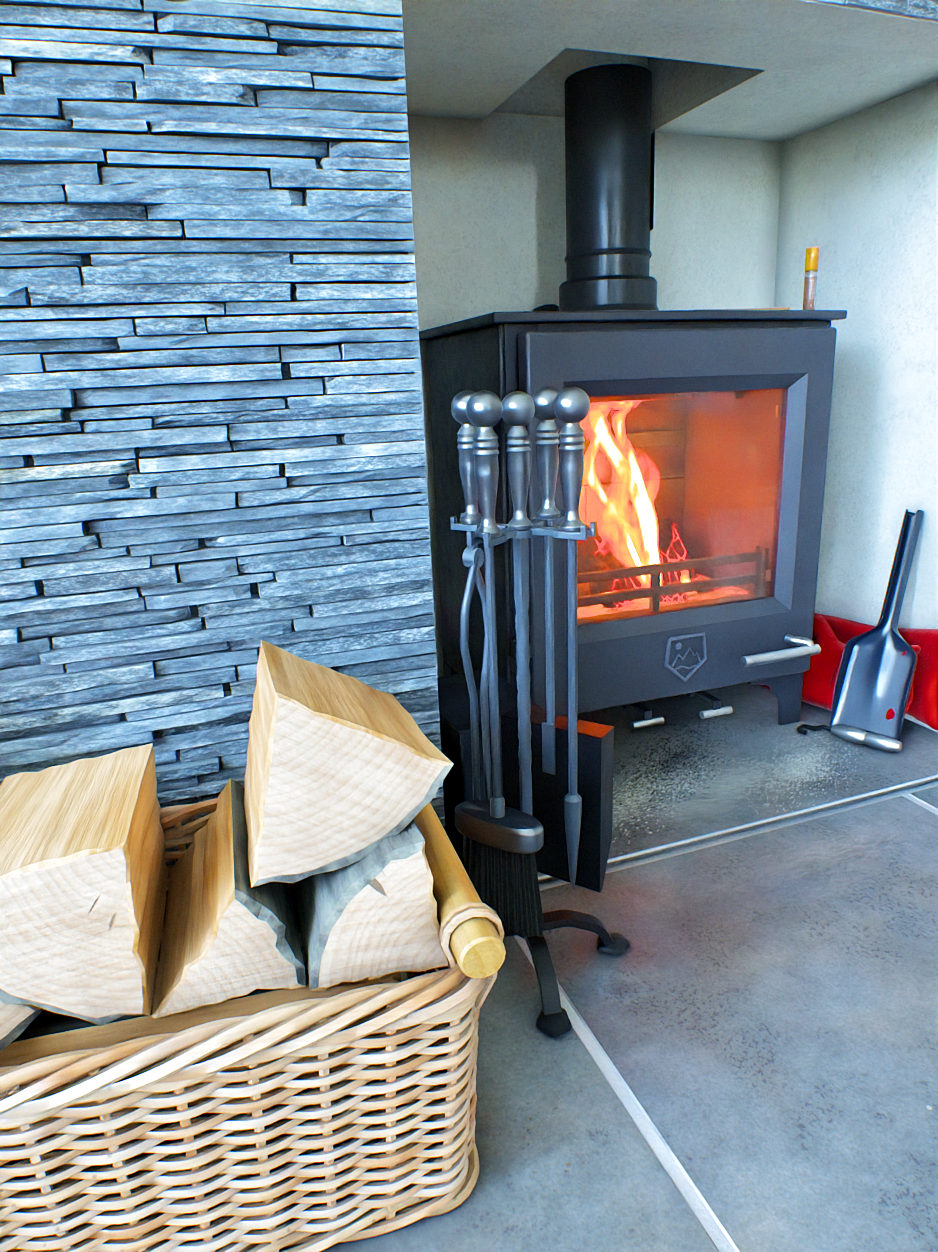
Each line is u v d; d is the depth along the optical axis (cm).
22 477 67.3
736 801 109.4
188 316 69.2
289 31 65.0
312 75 66.9
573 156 115.0
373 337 73.1
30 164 61.8
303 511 75.3
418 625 81.8
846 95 117.2
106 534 70.6
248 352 69.9
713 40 96.5
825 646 138.5
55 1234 48.7
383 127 68.8
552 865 83.5
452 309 129.8
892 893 90.1
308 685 58.9
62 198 62.7
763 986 77.3
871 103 121.0
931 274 117.3
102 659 72.9
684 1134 62.3
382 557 78.8
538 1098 66.2
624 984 78.6
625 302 116.7
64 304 64.8
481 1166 60.5
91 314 65.7
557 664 110.4
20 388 65.1
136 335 68.8
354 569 78.0
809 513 118.1
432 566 140.1
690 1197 57.5
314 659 79.5
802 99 118.6
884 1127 61.9
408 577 80.0
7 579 68.4
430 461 135.1
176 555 72.9
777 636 122.0
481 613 119.4
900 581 123.9
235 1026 46.6
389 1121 52.0
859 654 129.1
